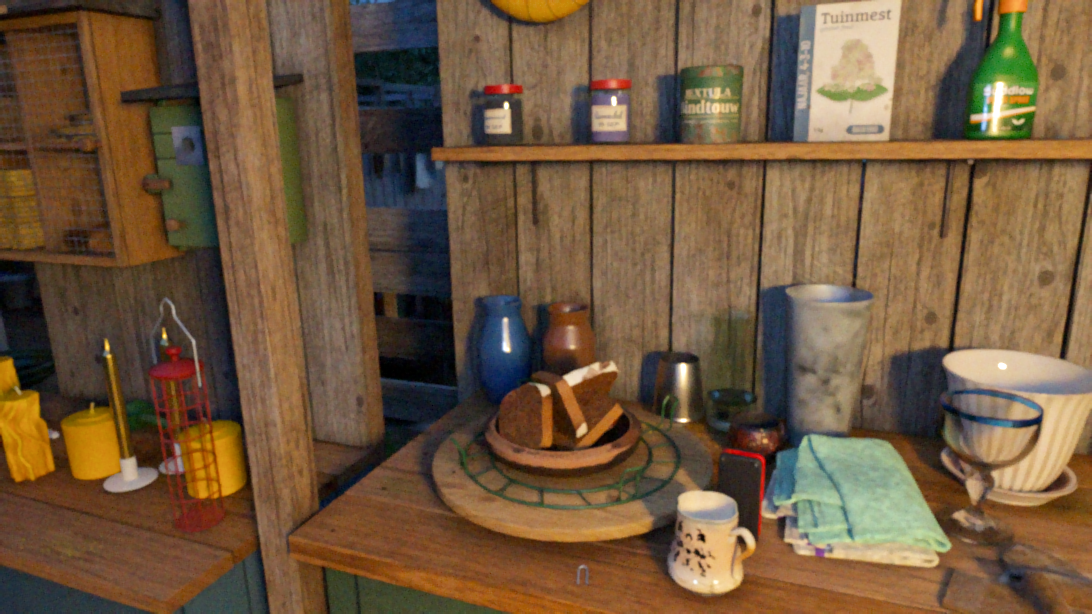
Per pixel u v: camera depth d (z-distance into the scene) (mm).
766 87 1135
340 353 1319
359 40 2110
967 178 1061
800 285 1148
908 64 1055
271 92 855
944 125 1056
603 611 766
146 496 1191
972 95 950
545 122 1283
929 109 1059
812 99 1031
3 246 1430
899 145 935
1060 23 976
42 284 1591
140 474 1253
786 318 1122
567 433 984
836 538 847
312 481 977
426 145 2110
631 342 1322
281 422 911
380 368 3985
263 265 863
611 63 1215
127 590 946
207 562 1003
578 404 1038
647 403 1330
